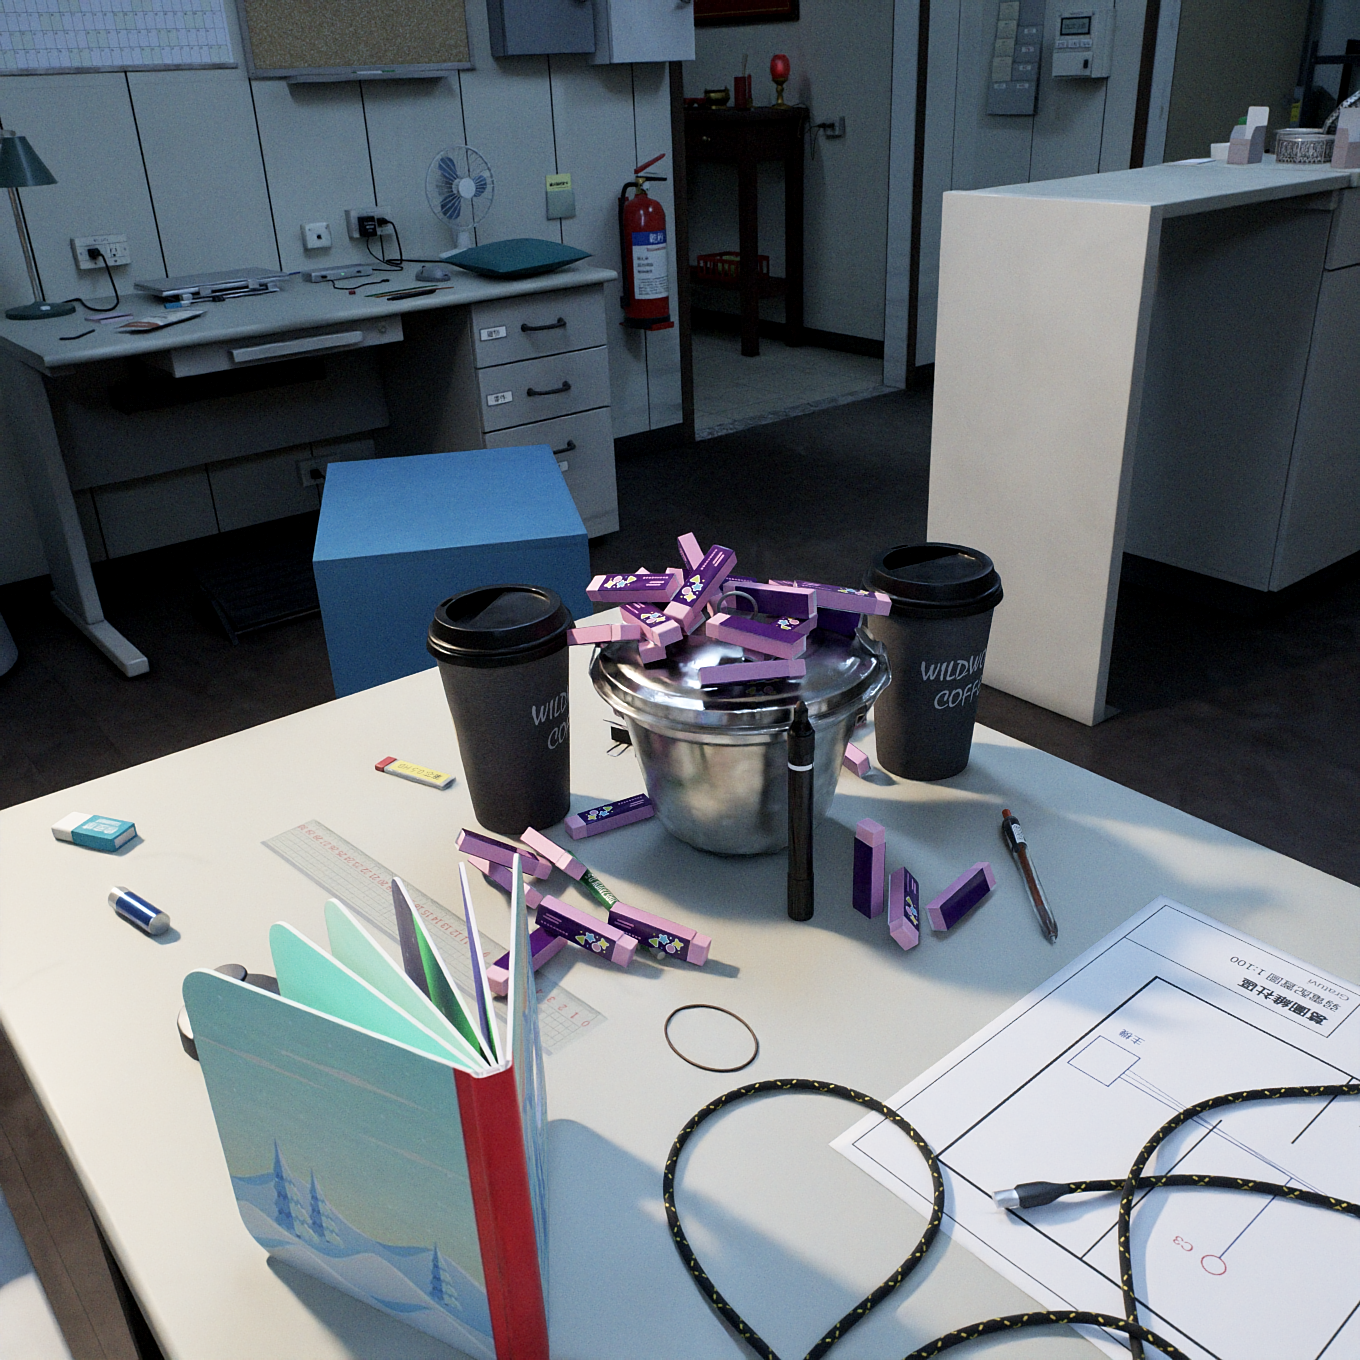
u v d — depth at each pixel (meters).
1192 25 4.463
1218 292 2.828
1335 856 2.132
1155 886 0.802
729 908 0.796
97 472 3.206
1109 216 2.200
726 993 0.724
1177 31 4.383
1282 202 2.634
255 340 2.823
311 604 3.176
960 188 5.032
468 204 3.514
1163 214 2.183
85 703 2.819
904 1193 0.592
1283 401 2.788
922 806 0.896
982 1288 0.546
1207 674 2.760
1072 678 2.563
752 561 3.473
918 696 0.892
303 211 3.460
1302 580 3.123
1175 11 4.342
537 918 0.759
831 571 3.386
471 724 0.841
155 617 3.257
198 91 3.203
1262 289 2.750
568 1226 0.582
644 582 0.812
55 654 3.067
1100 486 2.377
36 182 2.734
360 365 3.553
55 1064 0.690
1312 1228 0.567
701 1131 0.631
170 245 3.276
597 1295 0.549
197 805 0.931
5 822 0.918
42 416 2.880
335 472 2.375
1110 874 0.815
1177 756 2.448
